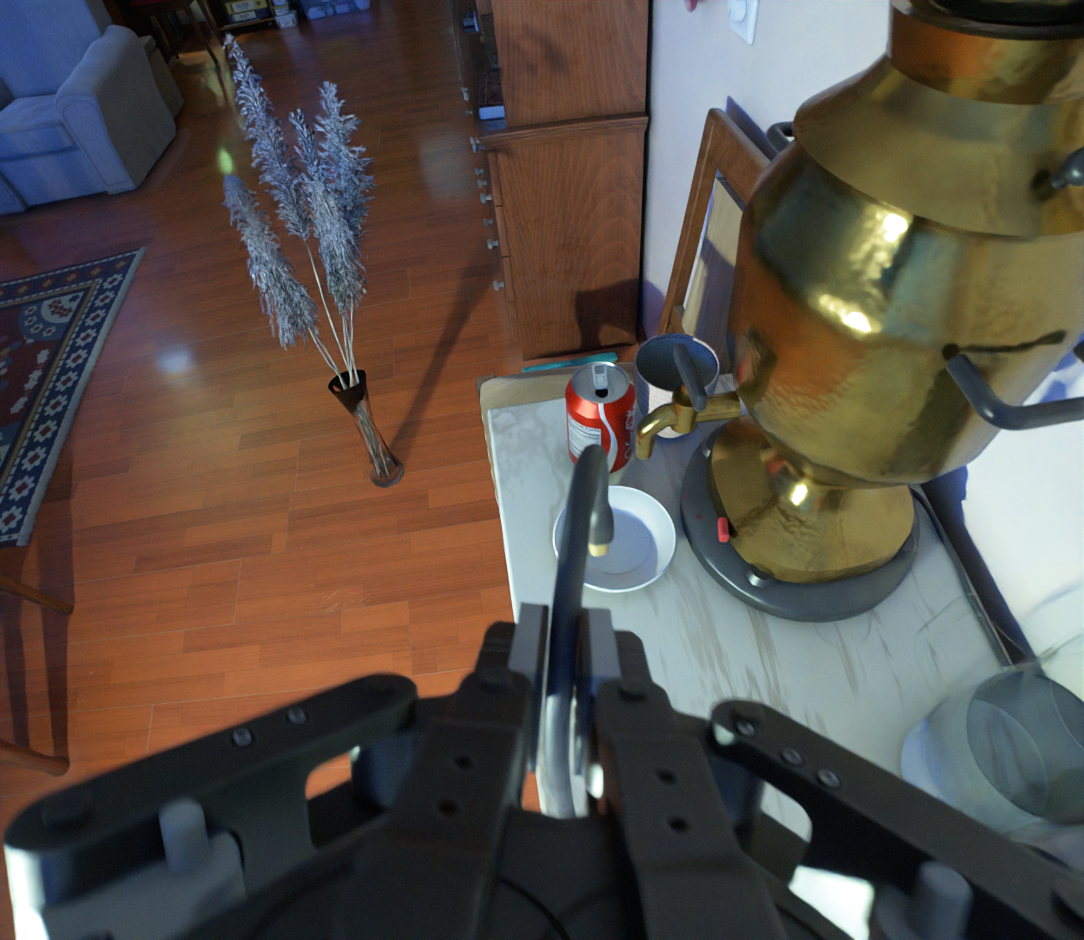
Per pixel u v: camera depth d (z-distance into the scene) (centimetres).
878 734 48.4
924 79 25.7
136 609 157.5
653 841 6.2
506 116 132.9
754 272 35.9
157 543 169.4
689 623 55.9
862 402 34.3
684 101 114.8
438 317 212.4
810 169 31.2
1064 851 41.9
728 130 86.5
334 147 94.2
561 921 5.8
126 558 167.3
